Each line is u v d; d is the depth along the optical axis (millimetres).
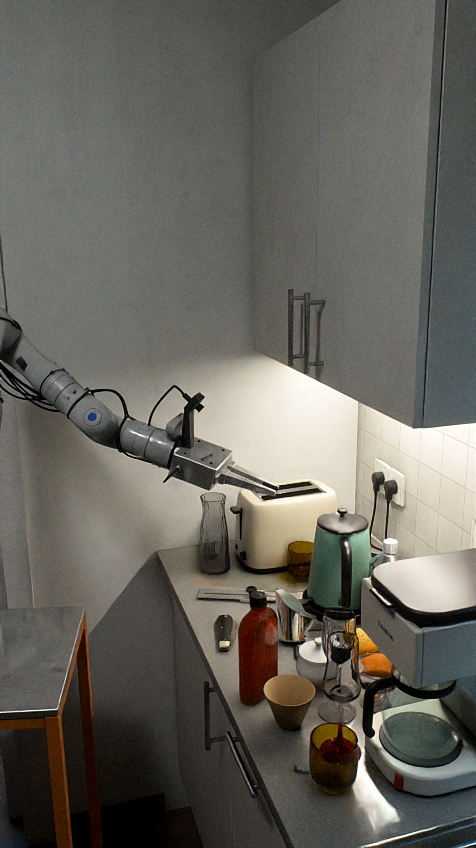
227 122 1832
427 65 1074
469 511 1642
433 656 1080
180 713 2143
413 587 1143
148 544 2054
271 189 1743
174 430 1407
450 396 1213
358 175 1312
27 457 1893
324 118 1427
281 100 1632
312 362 1529
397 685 1180
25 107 1690
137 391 1936
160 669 2166
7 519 1906
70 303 1829
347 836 1089
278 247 1733
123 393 1926
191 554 2022
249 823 1474
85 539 1995
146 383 1937
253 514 1868
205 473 1395
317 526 1676
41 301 1807
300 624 1574
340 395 2116
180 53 1760
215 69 1793
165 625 2134
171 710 2212
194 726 1951
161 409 1967
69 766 2156
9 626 1626
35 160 1724
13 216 1740
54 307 1820
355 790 1177
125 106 1753
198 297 1921
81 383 1887
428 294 1155
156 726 2211
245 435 2059
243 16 1781
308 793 1172
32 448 1891
